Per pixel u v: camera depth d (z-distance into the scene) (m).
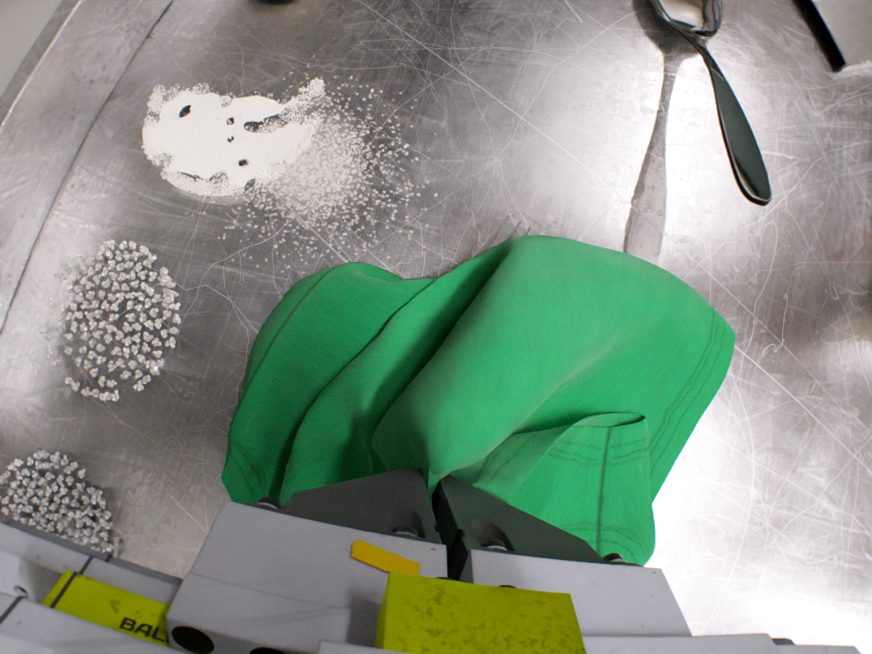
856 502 0.247
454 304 0.229
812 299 0.262
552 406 0.235
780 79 0.283
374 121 0.261
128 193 0.249
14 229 0.223
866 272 0.268
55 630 0.057
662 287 0.229
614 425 0.238
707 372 0.240
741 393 0.252
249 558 0.083
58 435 0.230
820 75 0.287
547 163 0.263
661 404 0.244
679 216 0.263
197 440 0.235
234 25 0.266
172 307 0.237
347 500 0.117
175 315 0.237
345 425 0.221
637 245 0.259
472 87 0.267
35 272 0.241
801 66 0.287
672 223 0.262
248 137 0.252
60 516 0.221
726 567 0.239
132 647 0.059
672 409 0.244
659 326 0.232
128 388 0.236
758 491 0.245
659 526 0.240
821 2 0.287
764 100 0.279
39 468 0.227
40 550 0.078
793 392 0.254
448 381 0.173
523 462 0.198
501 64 0.270
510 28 0.274
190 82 0.260
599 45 0.276
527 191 0.260
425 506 0.125
